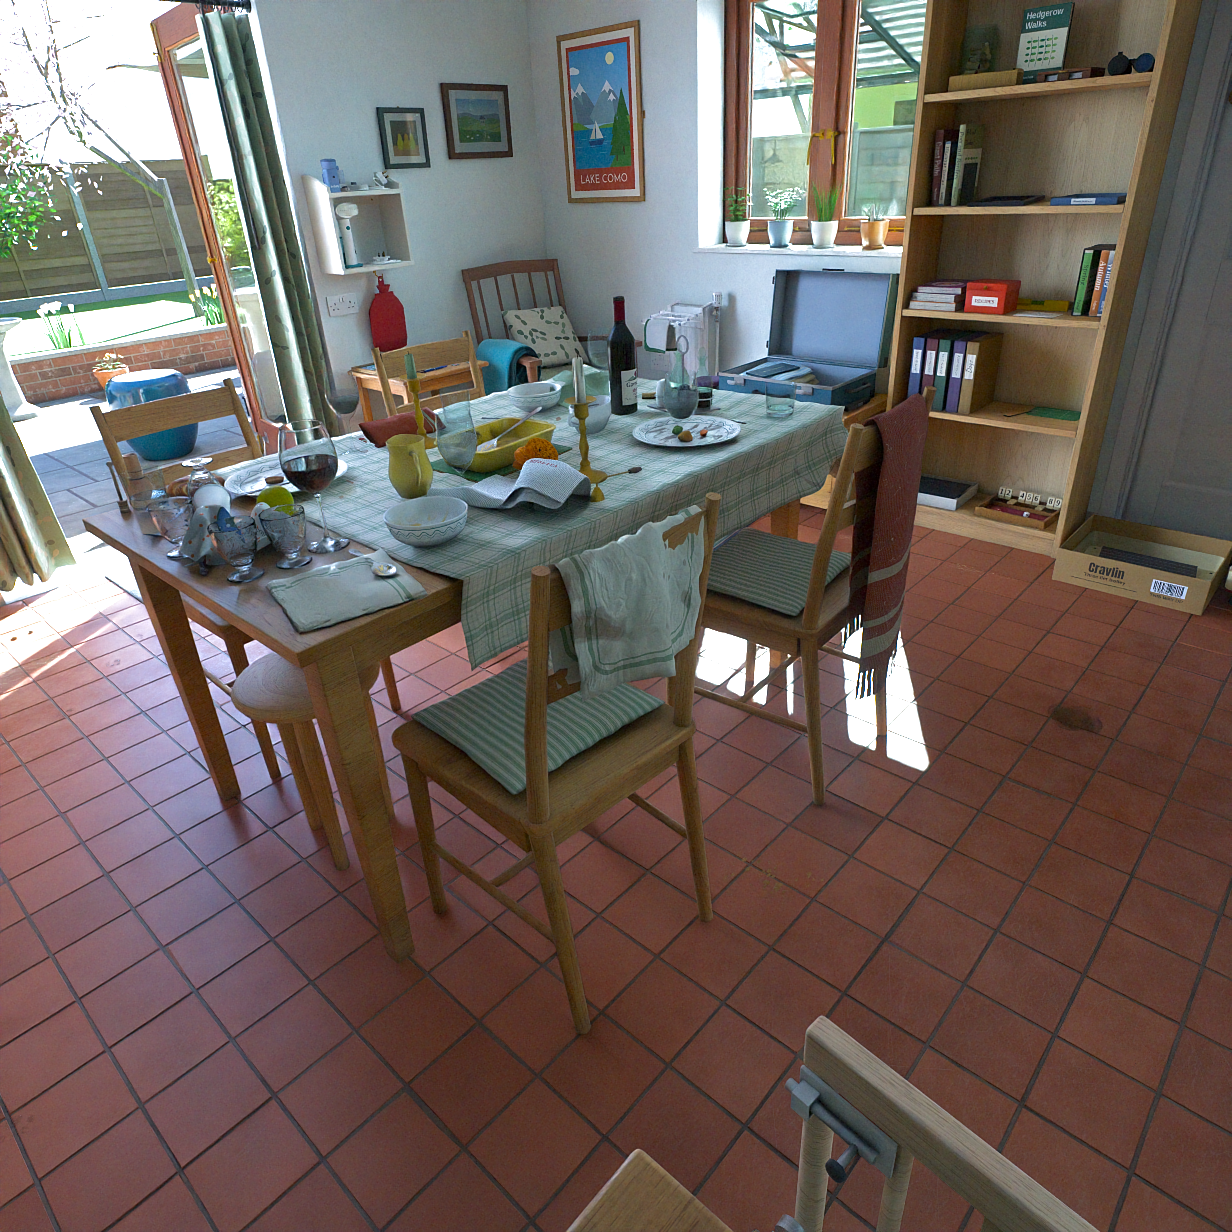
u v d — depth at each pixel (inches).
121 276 492.64
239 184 134.69
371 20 139.06
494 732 56.55
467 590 53.96
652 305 166.18
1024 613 106.55
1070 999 58.20
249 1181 50.13
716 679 96.46
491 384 156.34
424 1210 48.24
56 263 467.84
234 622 52.17
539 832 50.26
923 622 105.79
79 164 463.14
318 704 52.67
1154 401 116.04
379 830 57.91
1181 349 111.68
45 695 100.82
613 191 161.58
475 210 163.98
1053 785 77.63
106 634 114.21
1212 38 96.54
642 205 158.79
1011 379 125.31
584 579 42.19
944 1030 56.51
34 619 119.23
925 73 107.93
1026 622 104.51
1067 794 76.46
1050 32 103.35
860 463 62.36
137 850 76.01
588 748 56.74
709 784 80.30
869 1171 48.91
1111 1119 50.82
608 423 86.05
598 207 166.00
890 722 87.52
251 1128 52.95
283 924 67.52
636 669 46.24
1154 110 94.38
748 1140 50.79
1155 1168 48.28
